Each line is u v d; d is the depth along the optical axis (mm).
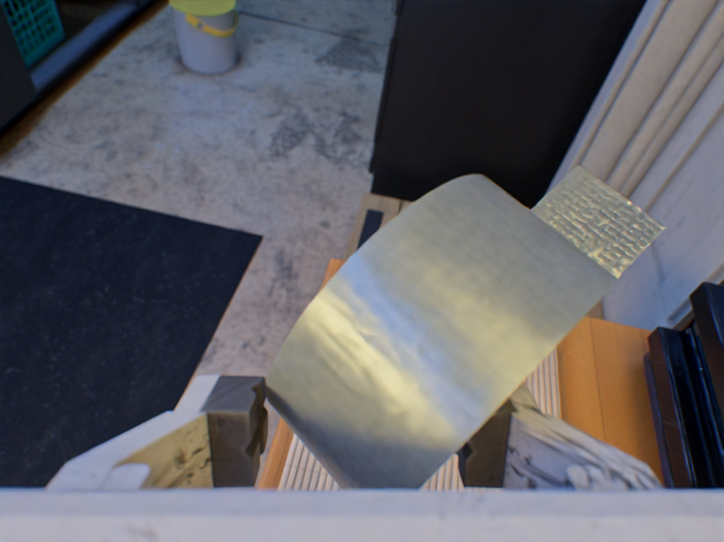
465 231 97
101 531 59
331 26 2656
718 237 979
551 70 1413
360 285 94
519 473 100
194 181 1784
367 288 94
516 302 90
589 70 1395
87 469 81
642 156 1299
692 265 1040
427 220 98
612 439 322
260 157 1914
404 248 95
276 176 1858
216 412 99
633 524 61
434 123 1600
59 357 1303
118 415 1230
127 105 2006
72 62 2063
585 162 1378
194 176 1800
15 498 65
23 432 1176
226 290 1504
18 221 1564
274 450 290
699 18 1078
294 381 102
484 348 87
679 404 282
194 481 98
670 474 300
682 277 1064
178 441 93
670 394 287
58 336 1339
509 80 1455
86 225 1589
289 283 1556
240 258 1587
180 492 66
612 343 371
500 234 99
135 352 1340
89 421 1211
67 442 1175
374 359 91
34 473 1125
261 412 116
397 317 91
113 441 88
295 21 2638
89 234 1568
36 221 1573
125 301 1434
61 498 65
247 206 1741
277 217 1727
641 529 60
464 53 1422
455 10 1343
